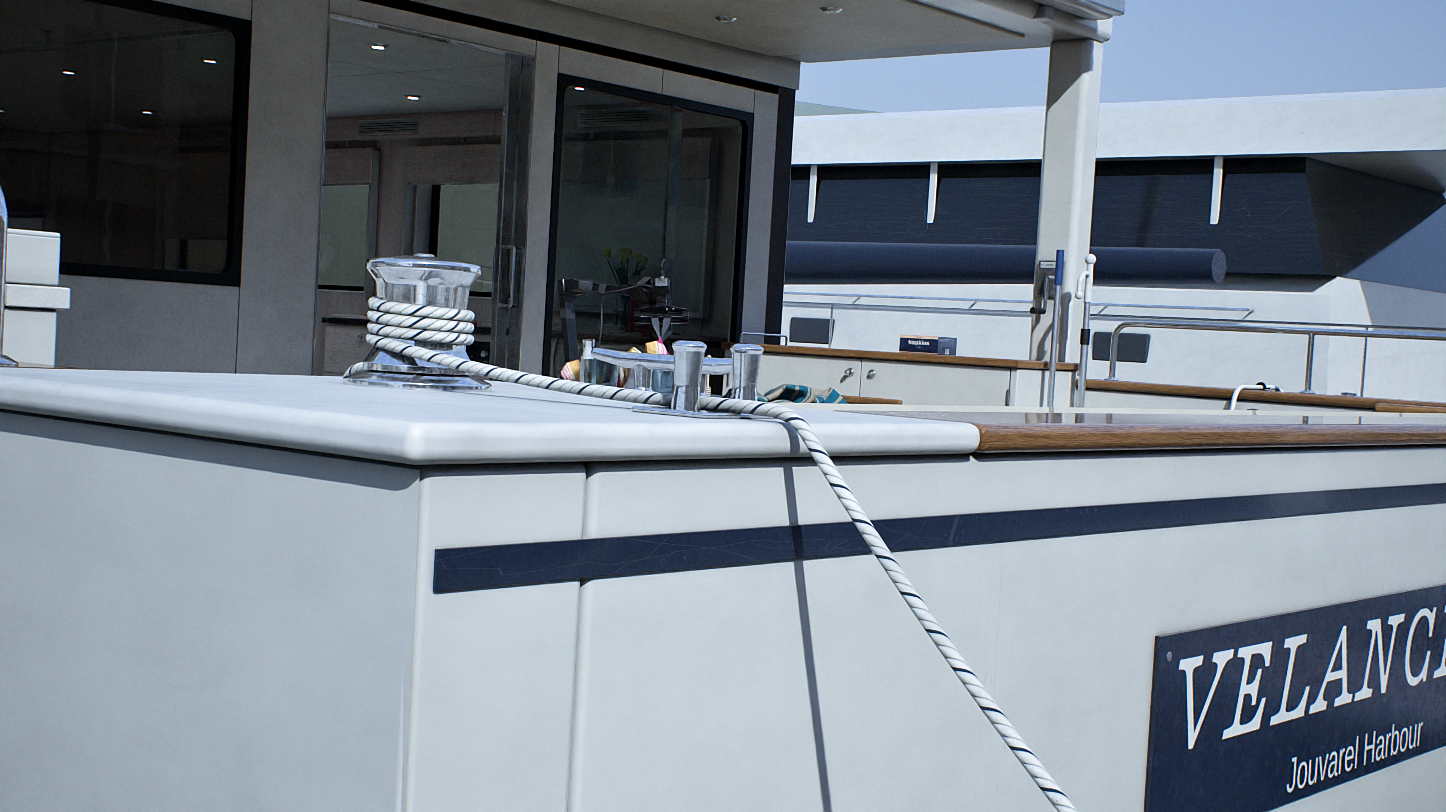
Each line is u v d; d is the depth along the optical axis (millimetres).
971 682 1624
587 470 1647
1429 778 3375
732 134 8127
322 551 1570
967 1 6432
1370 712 3108
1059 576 2294
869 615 1985
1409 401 6197
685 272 8277
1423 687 3295
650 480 1700
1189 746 2590
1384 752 3171
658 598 1721
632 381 4833
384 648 1517
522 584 1584
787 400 4558
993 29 6892
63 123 11071
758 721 1850
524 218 6880
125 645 1763
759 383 7453
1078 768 2366
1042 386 6817
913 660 2057
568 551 1619
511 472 1566
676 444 1694
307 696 1583
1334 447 2944
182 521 1703
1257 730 2763
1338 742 3010
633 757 1710
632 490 1683
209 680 1675
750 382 1925
